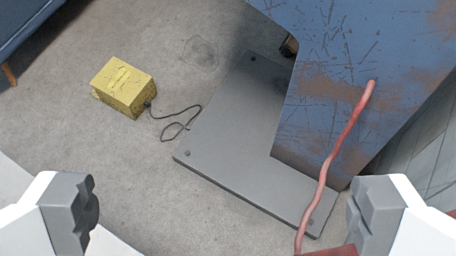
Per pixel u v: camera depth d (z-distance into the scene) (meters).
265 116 1.474
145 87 1.450
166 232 1.307
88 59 1.660
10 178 0.483
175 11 1.799
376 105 0.832
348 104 0.887
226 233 1.309
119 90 1.429
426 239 0.082
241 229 1.316
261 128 1.450
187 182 1.396
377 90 0.790
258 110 1.487
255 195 1.325
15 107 1.539
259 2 0.772
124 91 1.427
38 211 0.085
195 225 1.321
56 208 0.086
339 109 0.924
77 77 1.614
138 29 1.744
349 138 1.004
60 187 0.092
